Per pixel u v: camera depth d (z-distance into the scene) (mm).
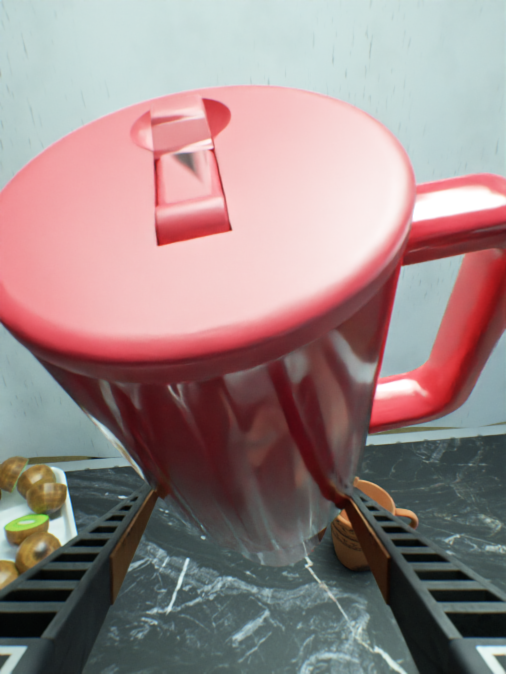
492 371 772
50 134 549
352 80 558
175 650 500
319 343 75
